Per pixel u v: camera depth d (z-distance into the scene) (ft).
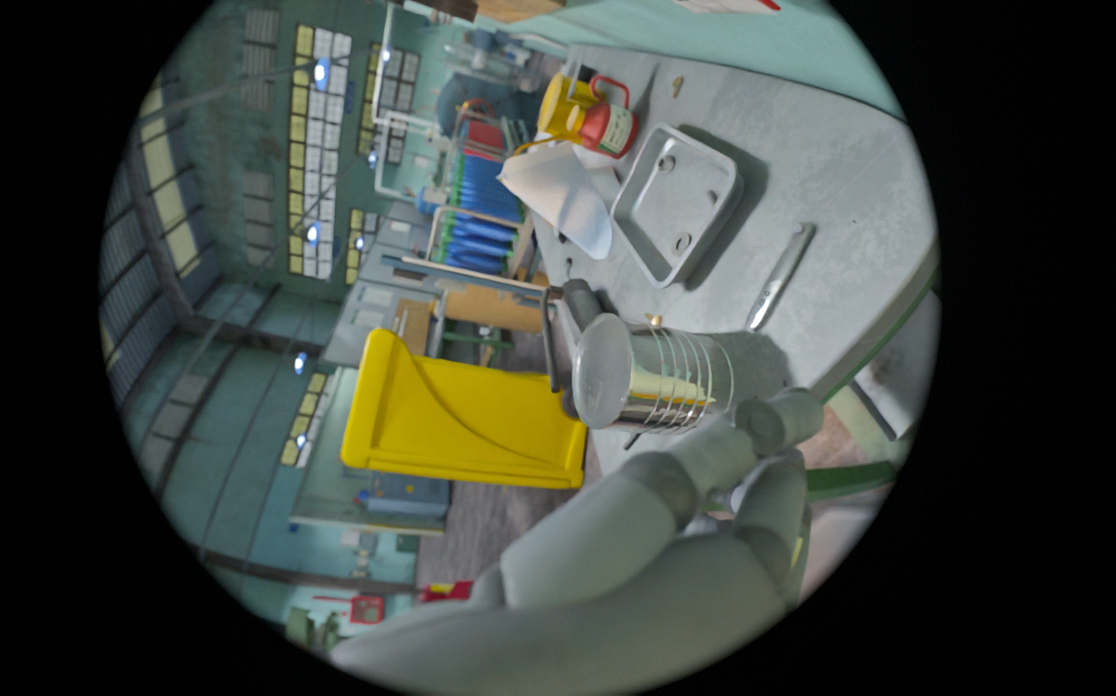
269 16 27.209
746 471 0.299
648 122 1.777
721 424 0.320
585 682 0.167
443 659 0.178
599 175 1.908
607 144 1.885
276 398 33.115
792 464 0.332
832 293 0.785
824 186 0.845
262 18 27.184
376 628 0.212
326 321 42.868
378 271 16.760
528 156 1.915
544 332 1.581
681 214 1.391
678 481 0.277
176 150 31.099
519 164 1.904
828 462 2.798
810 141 0.900
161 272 30.242
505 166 1.909
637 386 0.914
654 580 0.214
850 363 0.756
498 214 5.929
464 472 6.030
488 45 7.421
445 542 17.270
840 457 2.708
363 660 0.179
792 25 0.575
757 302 0.965
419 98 33.051
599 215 1.915
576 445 6.676
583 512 0.259
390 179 37.345
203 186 35.162
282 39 28.516
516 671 0.171
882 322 0.684
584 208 1.922
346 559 24.910
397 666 0.175
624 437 1.451
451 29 29.903
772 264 0.966
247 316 39.252
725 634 0.185
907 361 1.950
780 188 0.979
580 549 0.231
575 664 0.174
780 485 0.301
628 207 1.740
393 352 6.026
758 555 0.228
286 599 21.162
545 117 2.469
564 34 2.989
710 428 0.319
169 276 30.606
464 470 6.086
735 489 0.438
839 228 0.792
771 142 1.032
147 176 27.577
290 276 42.938
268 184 36.121
